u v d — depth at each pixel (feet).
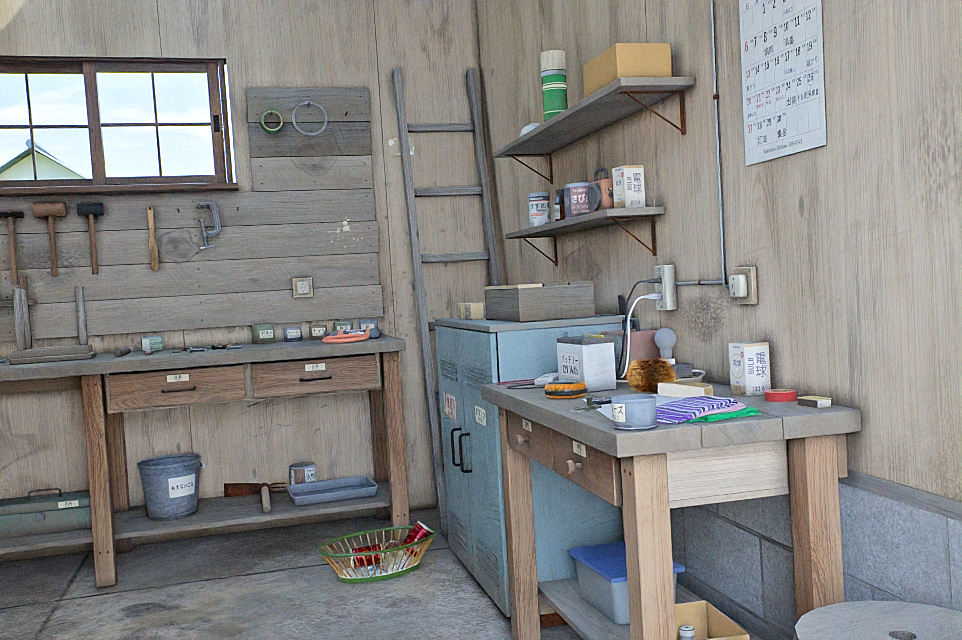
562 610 7.957
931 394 5.281
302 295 13.579
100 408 11.266
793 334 6.557
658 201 8.497
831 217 6.043
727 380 7.499
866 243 5.727
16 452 12.803
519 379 8.891
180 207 13.170
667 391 6.935
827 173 6.063
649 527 5.616
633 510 5.638
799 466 5.955
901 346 5.490
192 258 13.227
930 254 5.211
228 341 13.442
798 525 6.016
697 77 7.649
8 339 12.675
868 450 5.850
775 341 6.784
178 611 10.259
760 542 7.181
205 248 13.267
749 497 6.064
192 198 13.206
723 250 7.383
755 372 6.760
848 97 5.803
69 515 11.898
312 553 12.183
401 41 13.939
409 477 14.153
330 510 12.222
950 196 5.040
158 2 13.089
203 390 11.546
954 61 4.956
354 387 12.006
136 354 12.352
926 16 5.131
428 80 14.055
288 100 13.494
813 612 5.013
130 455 13.162
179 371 11.470
